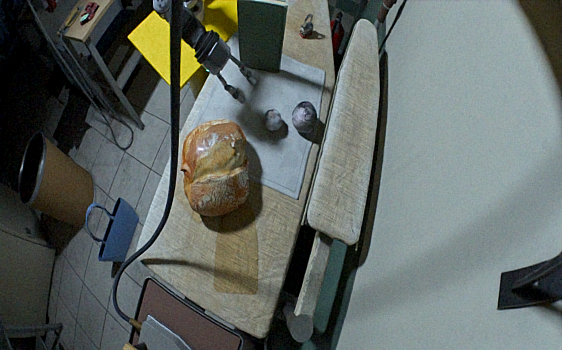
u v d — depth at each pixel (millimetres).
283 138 583
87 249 1204
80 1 763
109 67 1154
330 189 375
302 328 341
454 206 189
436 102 270
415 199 280
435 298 175
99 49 1459
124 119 1528
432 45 302
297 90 630
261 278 484
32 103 1450
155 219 491
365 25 515
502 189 117
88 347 981
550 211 52
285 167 561
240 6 458
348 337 338
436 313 165
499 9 116
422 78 330
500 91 129
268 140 577
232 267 483
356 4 2224
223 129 477
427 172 264
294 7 743
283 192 543
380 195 411
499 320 81
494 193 127
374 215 413
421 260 225
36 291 799
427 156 273
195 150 448
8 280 459
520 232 84
